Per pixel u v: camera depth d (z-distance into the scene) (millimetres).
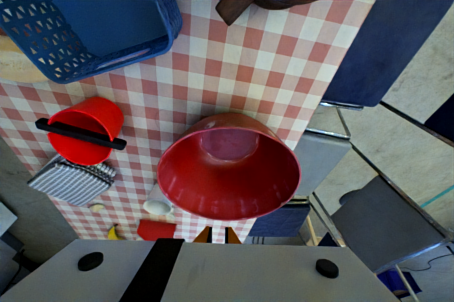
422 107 1247
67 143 401
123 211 738
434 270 3217
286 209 1231
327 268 55
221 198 509
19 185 1824
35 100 432
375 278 55
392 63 637
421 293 4149
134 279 51
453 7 906
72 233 2480
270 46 354
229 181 532
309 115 450
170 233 767
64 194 551
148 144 513
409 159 1553
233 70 383
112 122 395
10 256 2526
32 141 510
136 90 413
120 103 434
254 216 470
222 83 401
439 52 1034
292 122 463
